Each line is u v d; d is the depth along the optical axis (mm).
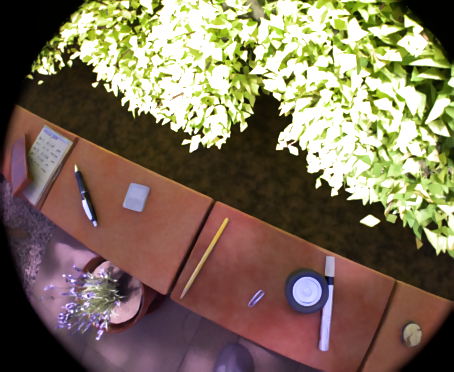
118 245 352
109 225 362
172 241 348
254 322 311
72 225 367
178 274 352
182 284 331
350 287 313
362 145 610
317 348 295
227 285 326
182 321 767
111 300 559
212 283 329
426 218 587
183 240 347
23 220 912
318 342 297
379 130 432
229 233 345
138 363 734
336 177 638
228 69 423
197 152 922
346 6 310
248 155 903
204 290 327
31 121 437
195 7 386
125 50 600
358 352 288
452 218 489
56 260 854
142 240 352
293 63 438
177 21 393
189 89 429
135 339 759
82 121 1013
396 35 311
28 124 436
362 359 285
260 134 922
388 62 318
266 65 423
